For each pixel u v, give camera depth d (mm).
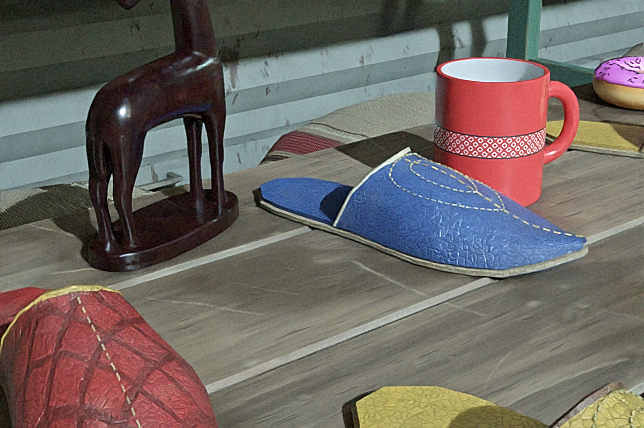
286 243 688
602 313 591
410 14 1677
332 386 518
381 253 672
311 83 1588
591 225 715
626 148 853
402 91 1720
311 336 567
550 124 914
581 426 392
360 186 682
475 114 715
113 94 623
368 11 1613
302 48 1573
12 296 597
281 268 651
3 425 487
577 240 630
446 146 739
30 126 1314
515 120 715
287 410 497
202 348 555
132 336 479
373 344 558
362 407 485
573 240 630
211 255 671
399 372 530
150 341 482
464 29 1773
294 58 1562
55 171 1360
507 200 669
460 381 522
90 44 1339
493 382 521
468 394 495
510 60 770
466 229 639
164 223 689
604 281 630
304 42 1567
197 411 452
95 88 1371
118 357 462
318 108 1617
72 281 634
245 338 565
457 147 731
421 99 1280
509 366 535
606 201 758
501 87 705
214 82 684
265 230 709
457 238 637
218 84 689
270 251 676
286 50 1555
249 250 677
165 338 566
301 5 1540
